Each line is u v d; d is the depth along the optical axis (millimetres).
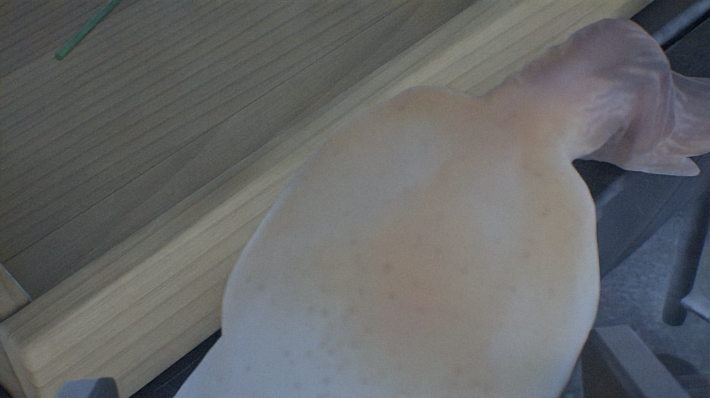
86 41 370
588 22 355
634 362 151
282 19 372
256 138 332
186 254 268
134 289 260
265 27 370
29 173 327
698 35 372
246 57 359
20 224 313
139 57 362
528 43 335
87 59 363
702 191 379
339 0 378
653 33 371
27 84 356
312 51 360
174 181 321
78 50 367
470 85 323
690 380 154
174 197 317
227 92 348
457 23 315
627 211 339
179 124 338
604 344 160
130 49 366
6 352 253
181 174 323
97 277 256
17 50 368
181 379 284
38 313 250
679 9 379
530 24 330
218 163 325
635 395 140
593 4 352
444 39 310
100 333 259
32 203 318
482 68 323
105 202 317
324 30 367
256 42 364
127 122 340
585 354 168
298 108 340
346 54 357
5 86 356
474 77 322
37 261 303
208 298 283
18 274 300
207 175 322
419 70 302
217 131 335
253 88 348
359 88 298
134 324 267
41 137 338
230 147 330
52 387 256
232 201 272
